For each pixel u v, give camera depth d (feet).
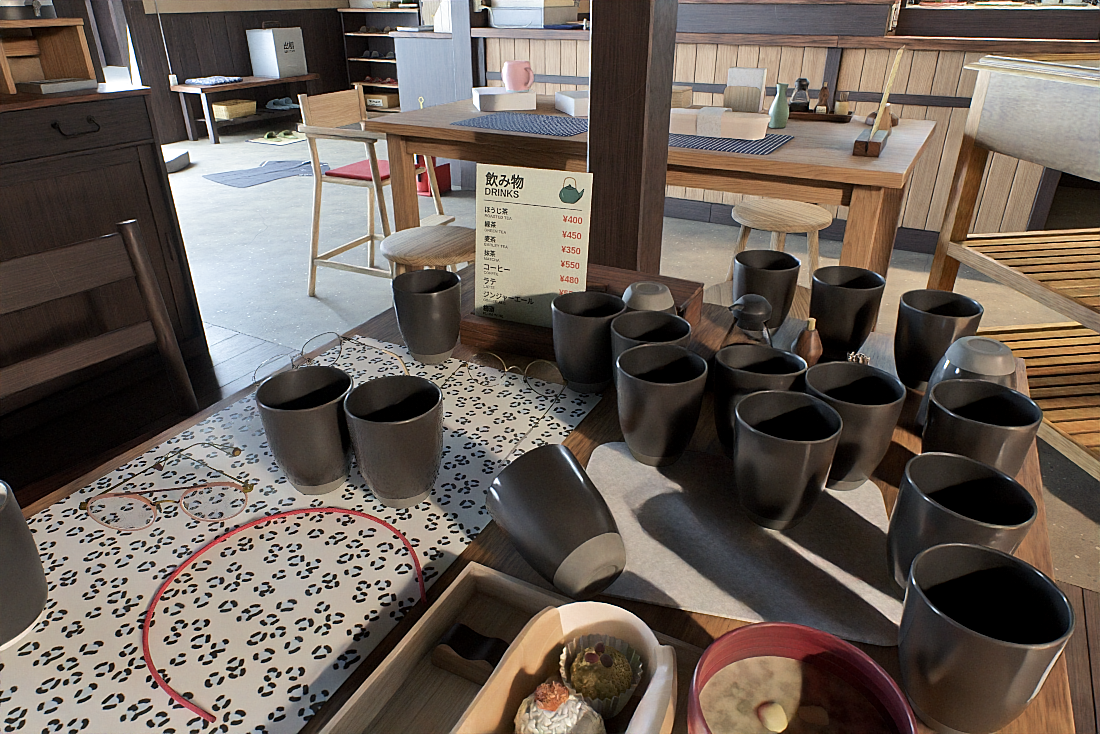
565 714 1.313
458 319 2.868
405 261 6.292
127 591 1.822
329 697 1.546
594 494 1.783
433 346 2.841
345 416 1.984
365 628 1.712
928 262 10.364
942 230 6.879
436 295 2.732
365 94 22.892
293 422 1.975
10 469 5.977
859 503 2.108
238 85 18.831
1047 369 6.638
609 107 4.653
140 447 2.405
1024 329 7.432
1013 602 1.462
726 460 2.304
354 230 11.904
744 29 10.680
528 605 1.731
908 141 5.909
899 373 2.735
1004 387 2.065
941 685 1.365
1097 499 5.547
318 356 2.991
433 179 9.162
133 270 3.934
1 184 5.953
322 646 1.666
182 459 2.336
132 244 3.897
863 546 1.945
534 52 12.614
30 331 6.404
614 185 4.846
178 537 2.002
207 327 8.490
